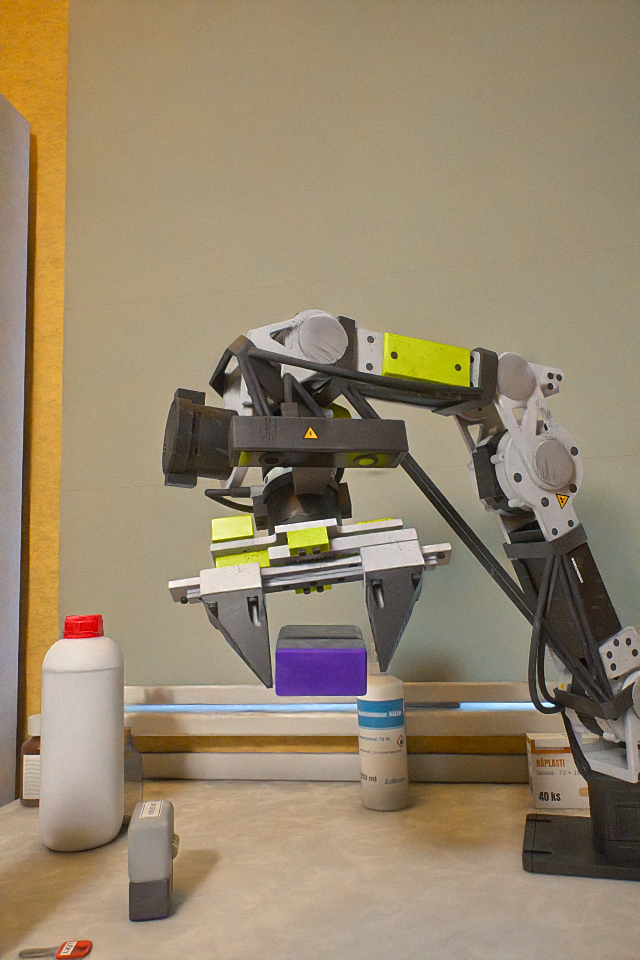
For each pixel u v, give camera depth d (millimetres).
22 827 799
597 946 501
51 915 581
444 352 616
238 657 974
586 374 942
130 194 1102
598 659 614
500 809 800
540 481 630
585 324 951
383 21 1066
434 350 612
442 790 878
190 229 1076
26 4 1205
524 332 964
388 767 811
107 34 1151
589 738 799
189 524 1012
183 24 1128
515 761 897
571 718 680
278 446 478
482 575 931
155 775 977
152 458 1036
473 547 594
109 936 542
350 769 932
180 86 1114
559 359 951
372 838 725
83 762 725
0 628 978
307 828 762
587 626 614
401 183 1026
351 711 926
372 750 817
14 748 992
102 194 1111
